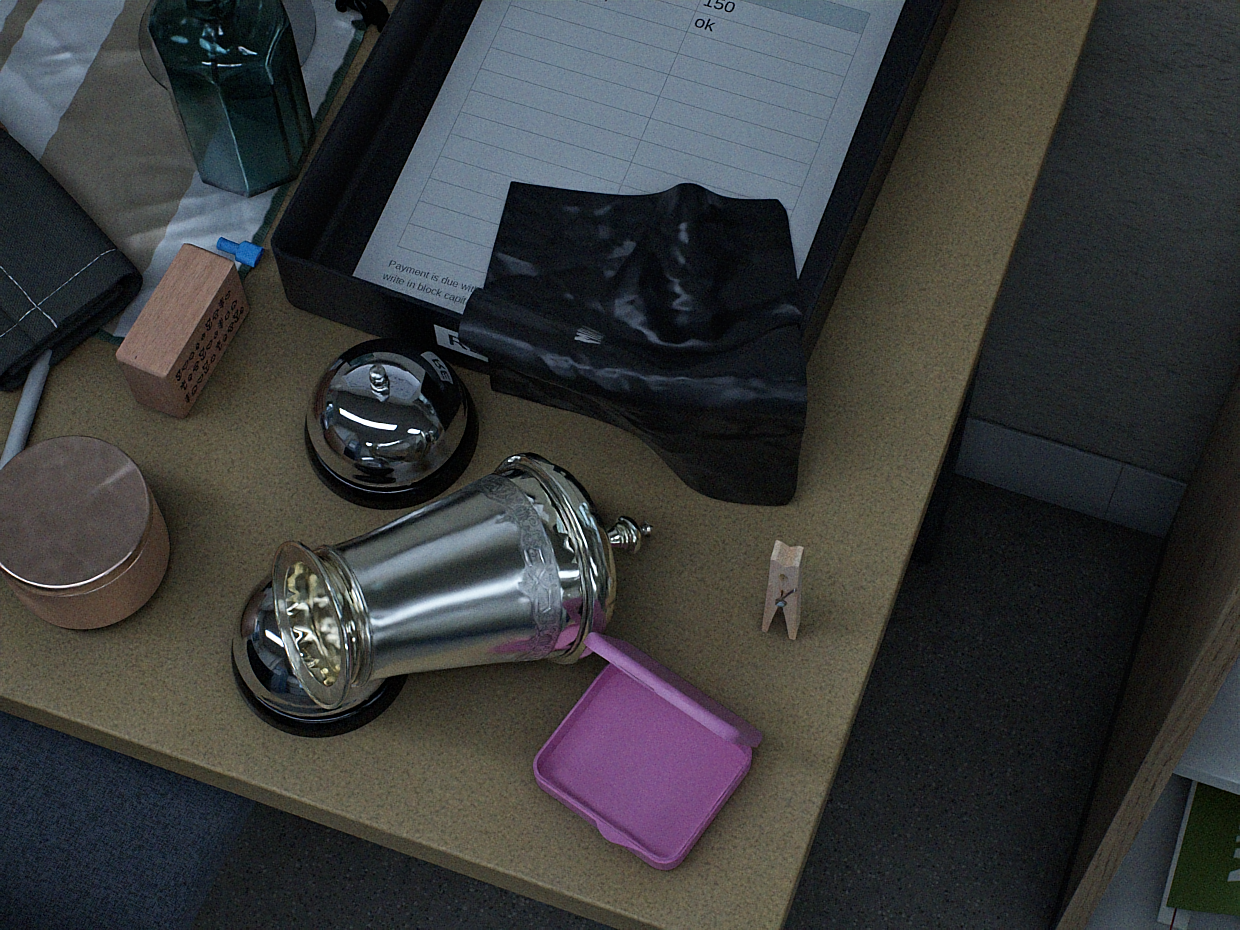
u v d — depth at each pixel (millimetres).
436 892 1840
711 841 1089
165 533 1136
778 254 1209
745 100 1252
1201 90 1439
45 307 1181
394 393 1137
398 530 1052
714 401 1106
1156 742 1363
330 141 1192
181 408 1176
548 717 1116
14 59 1280
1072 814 1854
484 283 1207
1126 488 1898
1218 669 1249
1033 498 1968
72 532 1096
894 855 1843
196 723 1119
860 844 1848
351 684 1052
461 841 1092
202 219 1235
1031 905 1824
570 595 1059
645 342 1189
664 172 1234
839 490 1162
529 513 1058
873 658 1132
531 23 1276
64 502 1102
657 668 1073
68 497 1103
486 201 1230
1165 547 1885
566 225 1220
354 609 1023
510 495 1065
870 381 1186
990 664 1907
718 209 1209
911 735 1884
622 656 1042
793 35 1269
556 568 1054
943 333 1197
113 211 1238
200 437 1182
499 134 1247
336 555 1034
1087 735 1880
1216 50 1402
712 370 1107
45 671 1132
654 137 1244
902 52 1264
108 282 1187
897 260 1215
